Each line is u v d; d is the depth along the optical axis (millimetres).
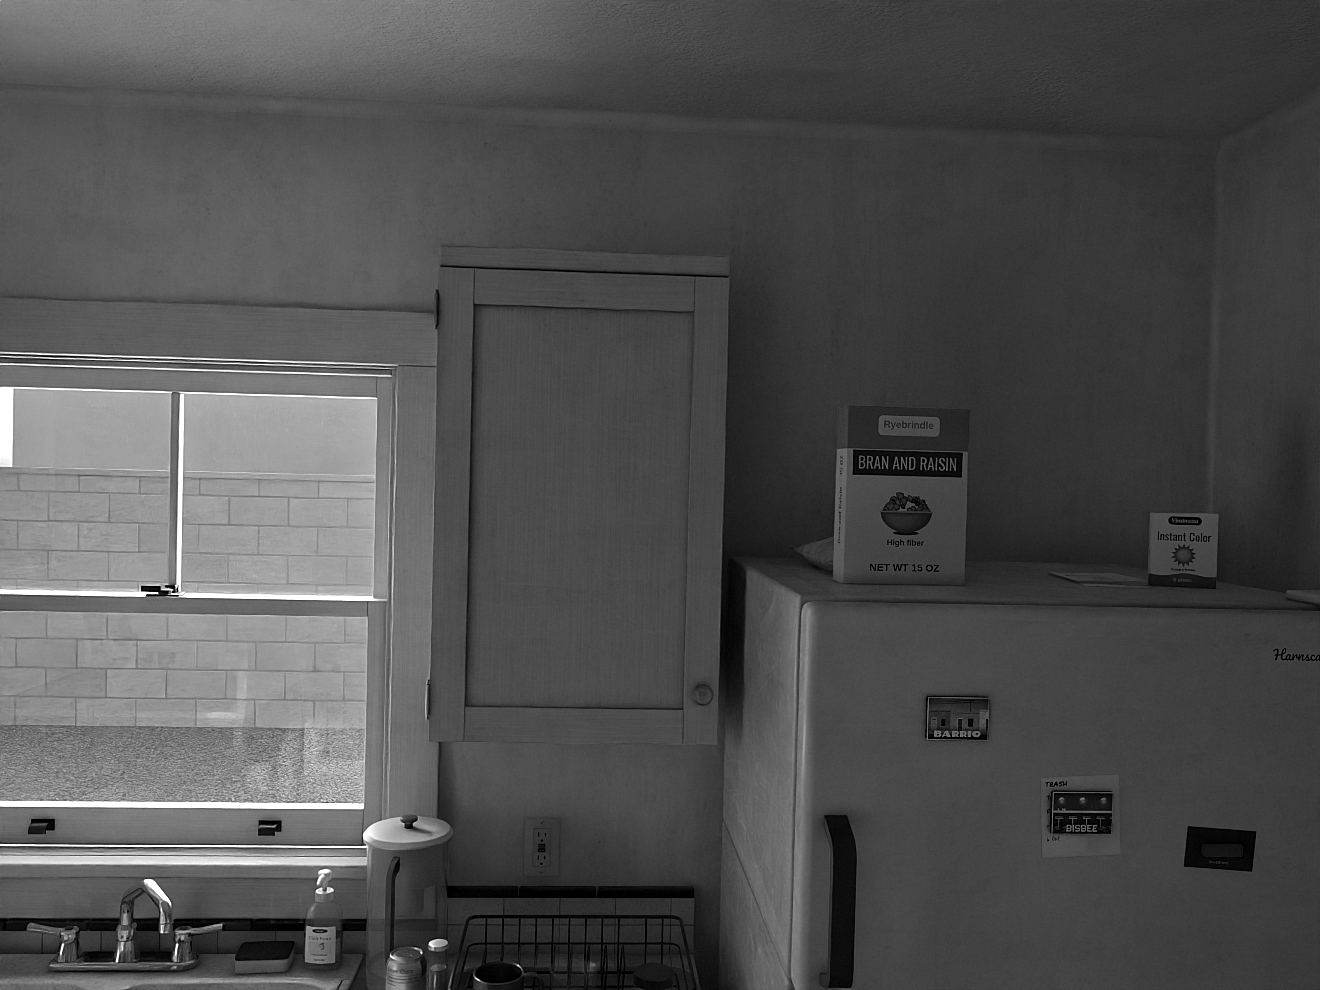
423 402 2070
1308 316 1901
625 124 2100
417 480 2072
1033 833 1345
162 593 2121
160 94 2036
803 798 1334
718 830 2140
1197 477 2185
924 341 2146
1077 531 2172
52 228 2042
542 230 2096
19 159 2036
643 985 1738
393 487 2109
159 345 2034
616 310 1797
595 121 2095
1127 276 2168
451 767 2107
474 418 1787
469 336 1776
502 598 1796
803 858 1333
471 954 2101
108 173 2046
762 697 1643
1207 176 2173
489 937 2104
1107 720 1348
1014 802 1343
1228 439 2129
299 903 2077
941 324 2147
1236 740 1358
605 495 1802
